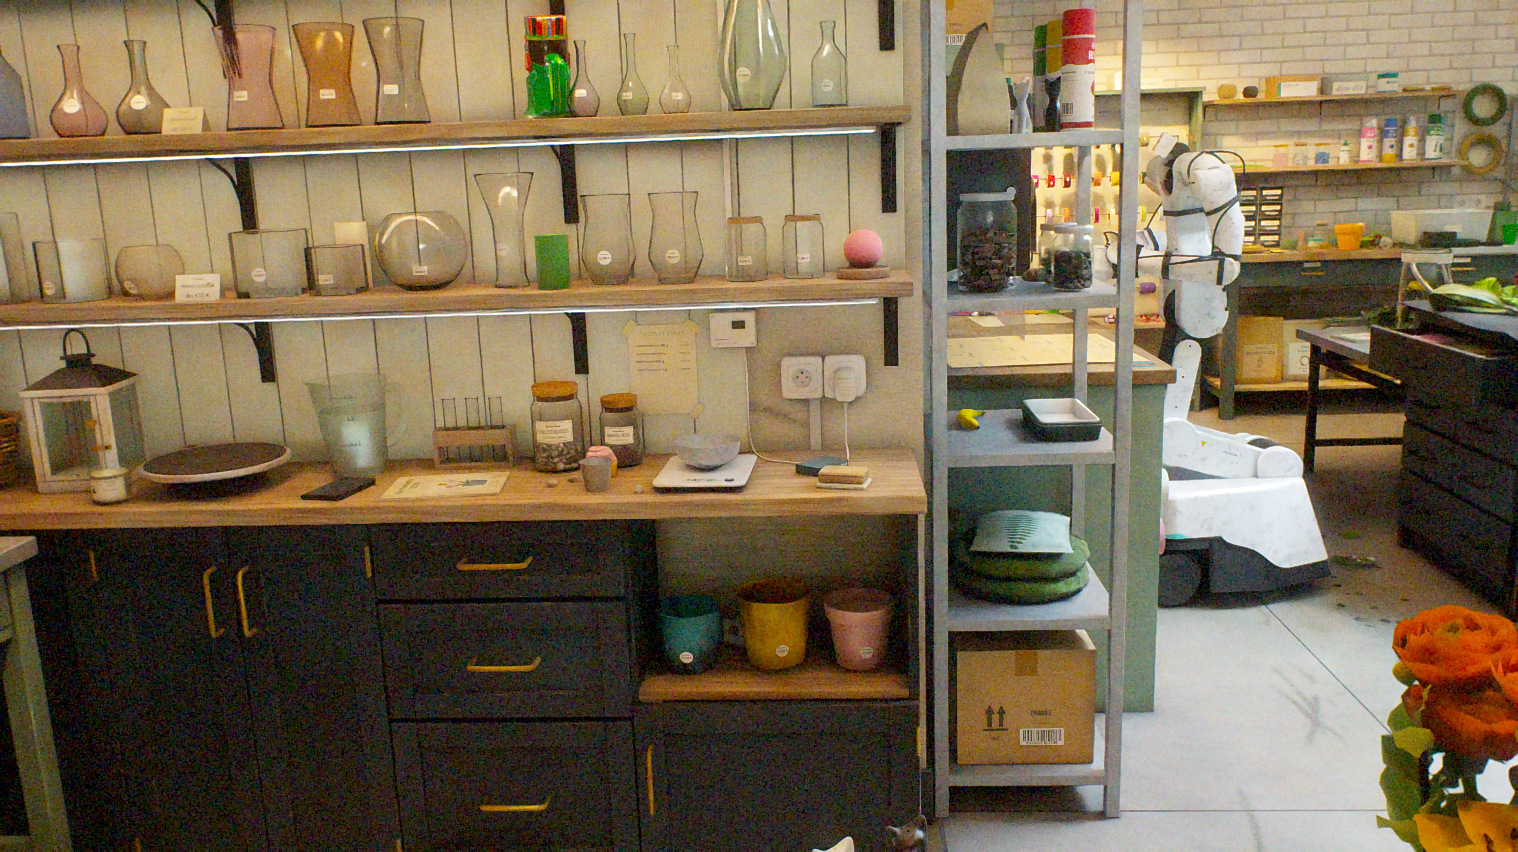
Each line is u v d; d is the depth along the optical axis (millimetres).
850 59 2254
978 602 2634
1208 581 3755
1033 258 6837
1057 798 2694
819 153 2293
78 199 2395
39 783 2166
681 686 2238
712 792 2242
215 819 2315
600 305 2142
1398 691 3159
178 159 2367
